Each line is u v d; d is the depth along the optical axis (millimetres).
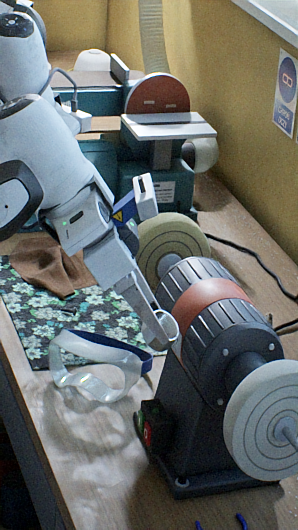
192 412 1671
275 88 2494
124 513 1622
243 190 2678
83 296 2167
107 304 2149
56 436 1768
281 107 2465
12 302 2119
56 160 1496
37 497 1921
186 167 2521
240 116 2675
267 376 1473
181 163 2539
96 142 2476
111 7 3555
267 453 1506
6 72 1824
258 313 1643
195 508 1648
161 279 1760
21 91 1838
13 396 2068
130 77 2571
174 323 1640
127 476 1698
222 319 1613
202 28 2869
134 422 1823
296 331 2138
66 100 2465
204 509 1648
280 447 1510
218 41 2777
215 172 2832
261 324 1609
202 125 2449
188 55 2966
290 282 2315
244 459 1495
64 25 3563
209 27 2826
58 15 3545
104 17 3602
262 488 1706
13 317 2070
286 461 1523
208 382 1596
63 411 1829
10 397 2087
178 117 2478
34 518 2664
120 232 1553
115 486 1674
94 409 1843
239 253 2409
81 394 1878
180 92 2498
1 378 2155
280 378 1472
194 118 2483
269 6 2481
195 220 2533
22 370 1923
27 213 1498
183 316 1669
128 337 2050
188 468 1678
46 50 3569
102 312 2120
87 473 1694
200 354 1601
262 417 1482
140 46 3316
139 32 3319
